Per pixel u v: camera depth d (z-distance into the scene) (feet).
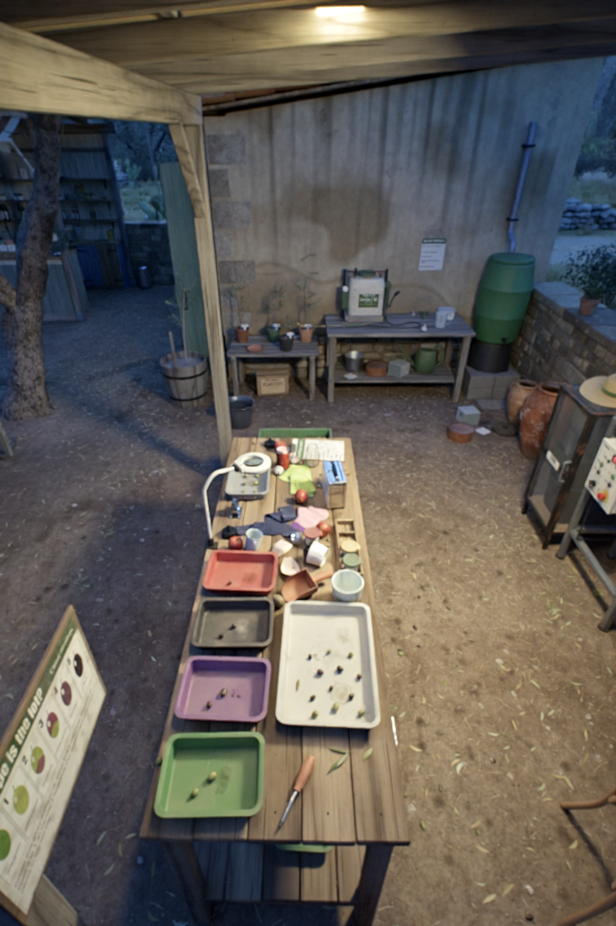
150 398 17.377
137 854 6.345
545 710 7.863
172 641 9.008
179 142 7.612
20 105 3.172
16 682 8.366
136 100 5.352
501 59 8.094
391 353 18.111
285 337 16.301
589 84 13.538
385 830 4.100
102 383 18.493
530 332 16.146
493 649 8.799
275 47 4.753
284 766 4.523
